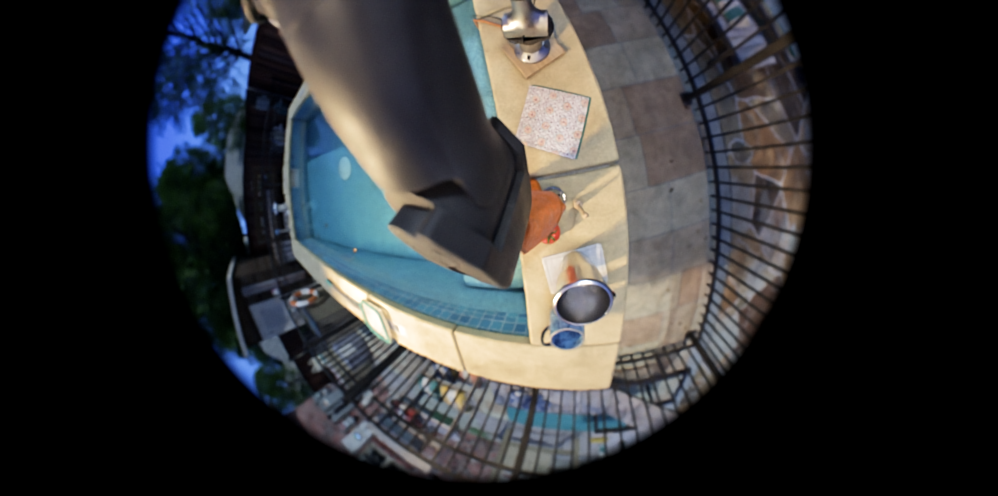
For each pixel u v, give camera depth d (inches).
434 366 41.76
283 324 74.50
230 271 55.20
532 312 15.10
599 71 45.22
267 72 78.48
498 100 19.22
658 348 23.14
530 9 11.61
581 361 11.35
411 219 2.71
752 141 19.72
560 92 16.51
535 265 15.86
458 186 2.83
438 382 32.70
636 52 40.13
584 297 10.64
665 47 35.58
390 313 24.08
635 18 39.75
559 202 11.16
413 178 2.20
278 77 88.90
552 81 16.99
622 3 41.48
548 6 17.60
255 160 141.42
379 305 25.46
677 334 21.54
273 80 85.31
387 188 2.41
